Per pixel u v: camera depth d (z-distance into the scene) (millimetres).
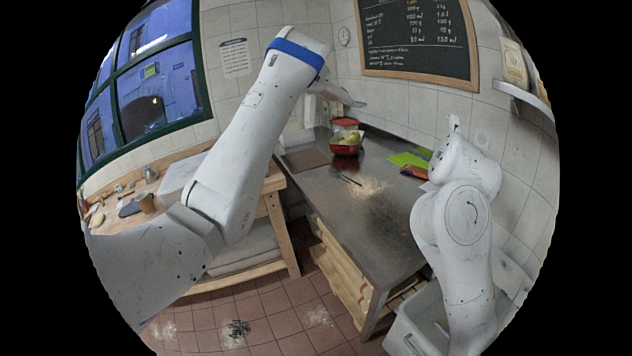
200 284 1157
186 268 163
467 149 200
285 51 285
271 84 281
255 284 1393
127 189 1071
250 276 1247
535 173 426
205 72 1170
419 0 622
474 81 597
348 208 760
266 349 907
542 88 172
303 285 1372
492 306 139
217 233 218
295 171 1048
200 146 1351
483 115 636
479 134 680
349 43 1302
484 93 590
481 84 586
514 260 540
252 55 1266
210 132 1373
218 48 1132
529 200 470
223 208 233
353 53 1315
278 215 1113
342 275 1196
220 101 1315
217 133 1402
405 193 793
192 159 1072
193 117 1266
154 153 1209
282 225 1153
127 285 83
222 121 1383
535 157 414
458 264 164
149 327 782
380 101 1260
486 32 419
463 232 166
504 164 592
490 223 163
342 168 1033
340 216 726
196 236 190
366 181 906
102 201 858
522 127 454
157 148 1209
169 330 864
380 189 840
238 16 1073
